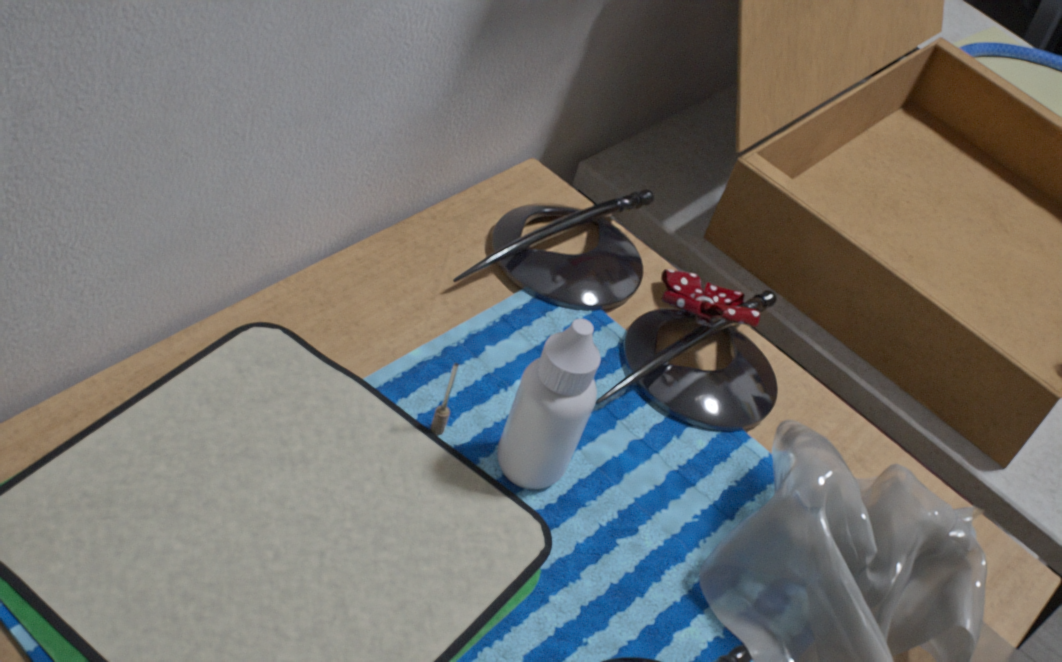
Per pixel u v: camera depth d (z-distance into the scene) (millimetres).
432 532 526
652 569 544
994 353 655
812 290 718
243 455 527
